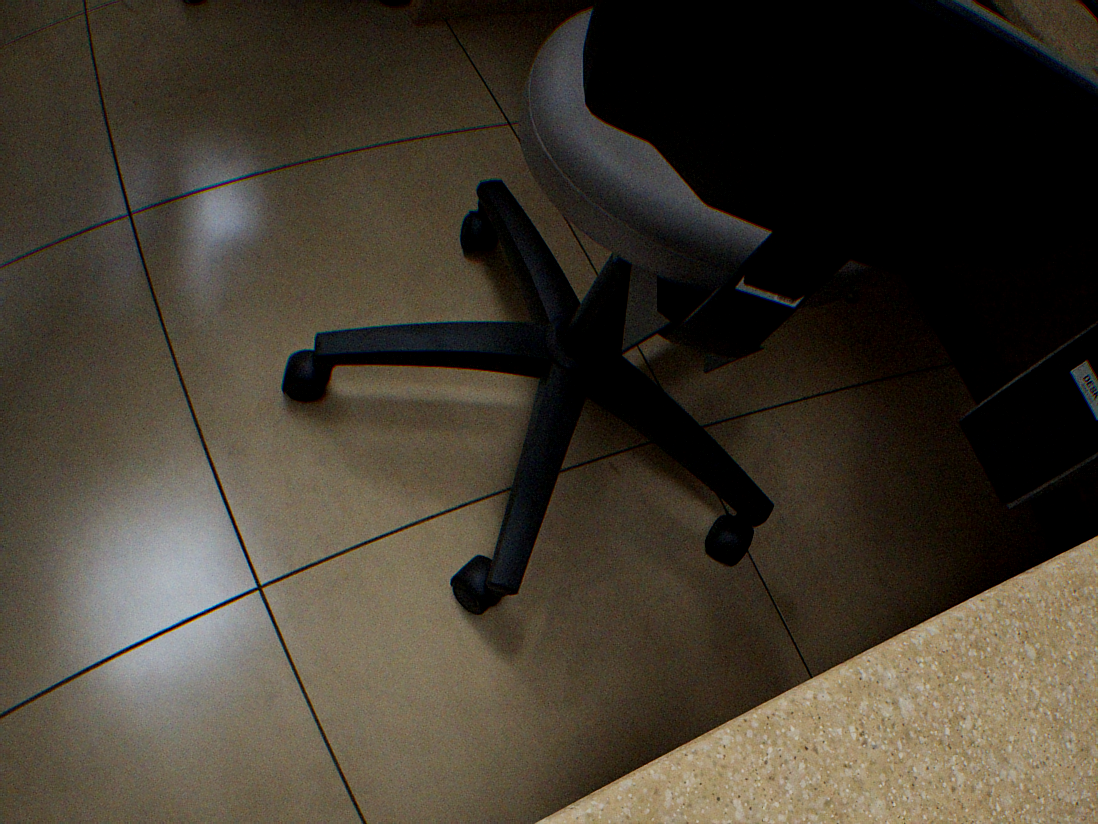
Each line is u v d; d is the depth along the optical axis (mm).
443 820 1060
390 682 1055
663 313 766
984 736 380
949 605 1446
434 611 1090
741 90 472
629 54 461
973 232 577
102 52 939
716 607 1260
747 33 426
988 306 1446
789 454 1358
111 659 914
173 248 987
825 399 1409
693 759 320
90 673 900
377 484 1080
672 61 460
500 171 1222
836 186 525
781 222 571
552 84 646
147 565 943
